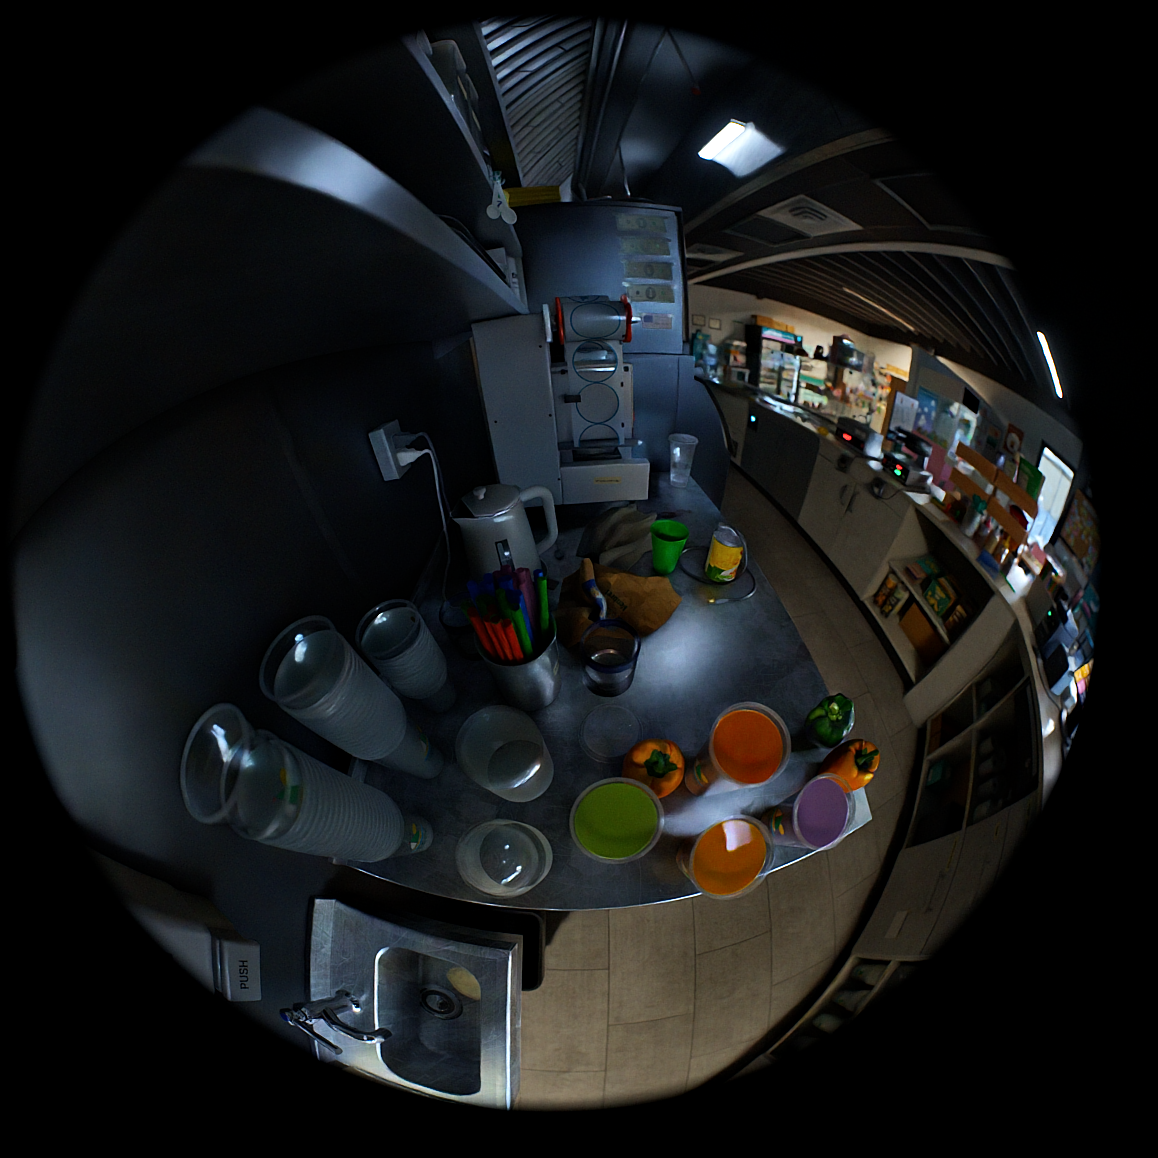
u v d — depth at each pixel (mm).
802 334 4624
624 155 615
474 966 153
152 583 126
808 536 1948
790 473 2023
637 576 613
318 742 330
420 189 192
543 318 548
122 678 71
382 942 159
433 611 652
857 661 1147
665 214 505
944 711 548
